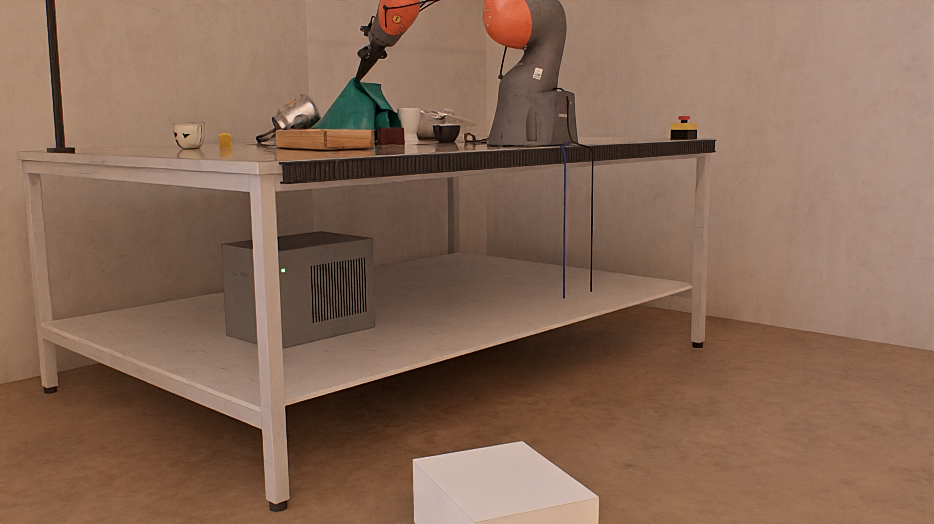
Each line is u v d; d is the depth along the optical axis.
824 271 3.406
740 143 3.576
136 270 3.193
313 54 3.666
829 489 2.009
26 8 2.819
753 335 3.423
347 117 3.034
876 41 3.169
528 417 2.524
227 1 3.349
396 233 4.112
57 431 2.436
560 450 2.272
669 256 3.864
